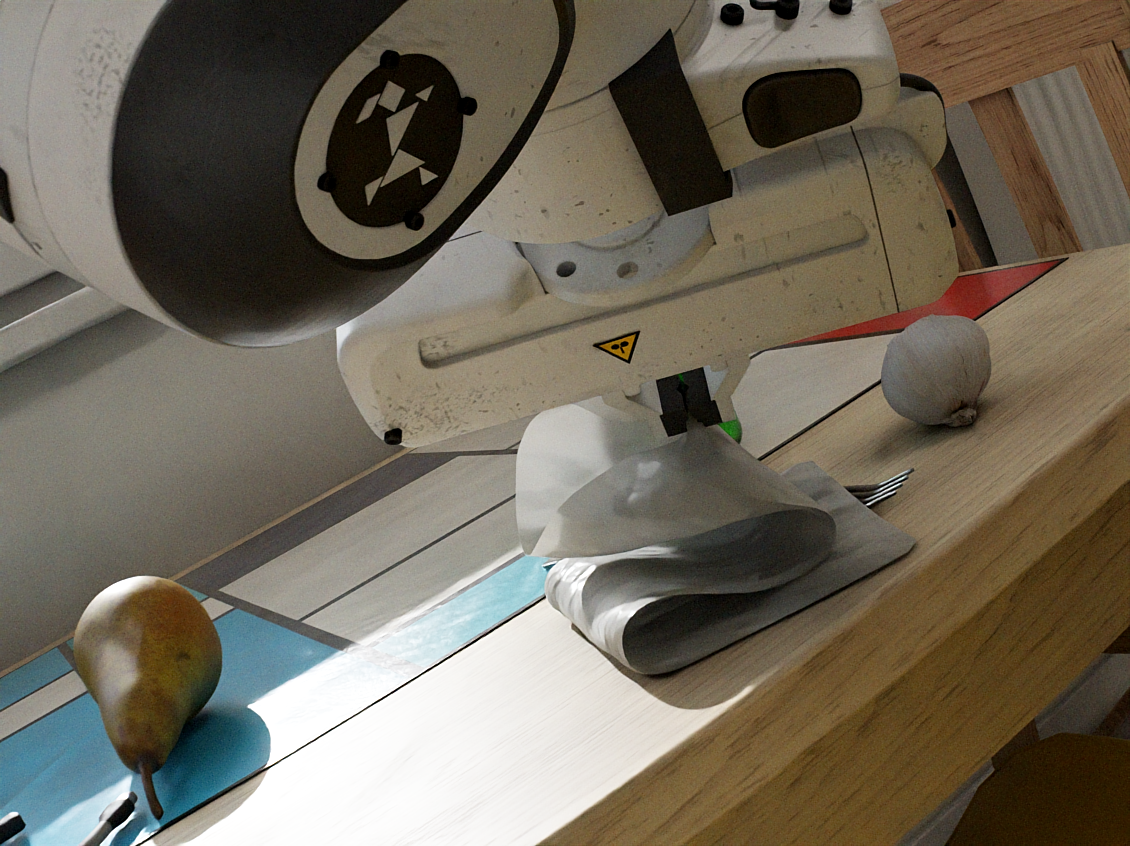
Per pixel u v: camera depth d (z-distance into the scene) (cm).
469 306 38.0
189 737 59.5
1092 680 157.3
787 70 31.7
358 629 65.2
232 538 108.8
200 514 107.5
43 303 117.0
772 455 63.2
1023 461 47.5
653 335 41.6
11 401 100.3
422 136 23.7
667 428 47.3
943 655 48.7
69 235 23.0
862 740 46.6
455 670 53.3
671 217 38.7
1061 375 54.9
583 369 42.5
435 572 69.4
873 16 32.9
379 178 23.3
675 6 30.5
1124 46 72.4
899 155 36.9
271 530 104.0
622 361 42.4
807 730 40.5
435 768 44.4
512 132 25.5
